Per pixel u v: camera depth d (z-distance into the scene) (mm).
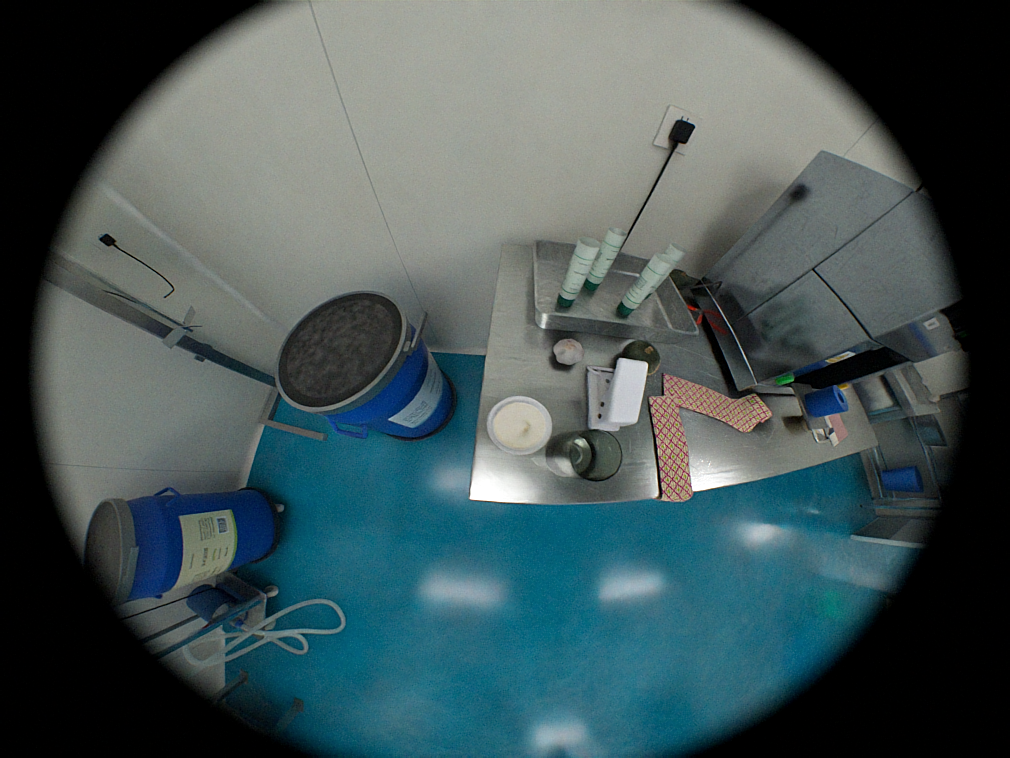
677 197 347
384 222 493
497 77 190
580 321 343
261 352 941
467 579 680
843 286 129
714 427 299
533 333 380
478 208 461
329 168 326
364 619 539
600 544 755
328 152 290
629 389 244
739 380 318
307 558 645
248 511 543
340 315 478
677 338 352
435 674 429
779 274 224
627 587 642
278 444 901
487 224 506
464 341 1145
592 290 435
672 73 135
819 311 167
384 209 454
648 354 311
